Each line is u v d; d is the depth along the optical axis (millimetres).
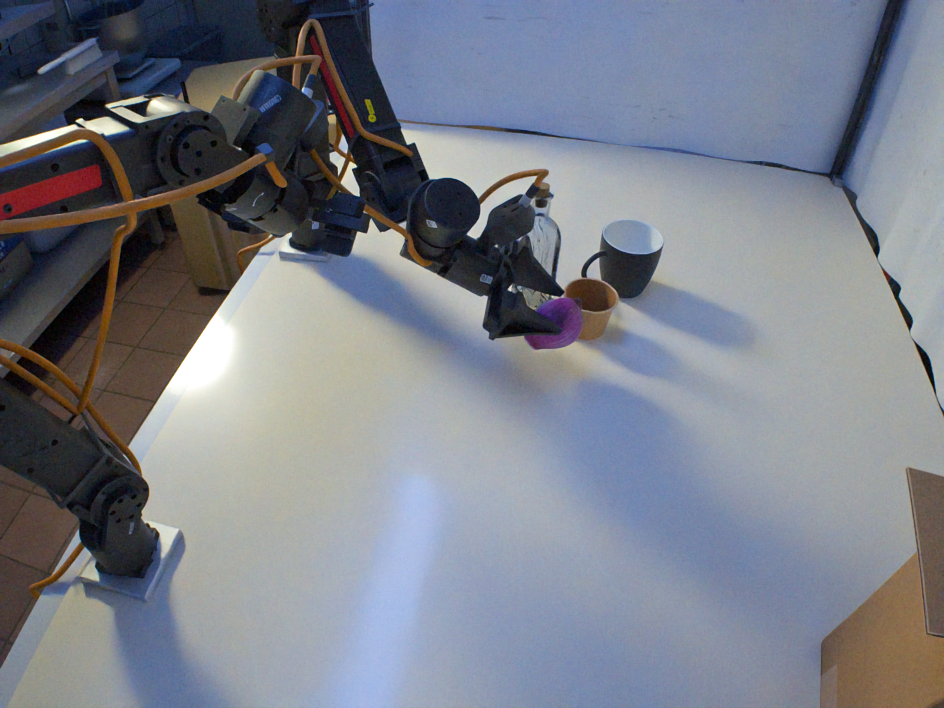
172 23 3030
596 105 1247
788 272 991
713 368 835
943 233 840
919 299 901
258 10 713
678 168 1225
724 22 1091
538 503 687
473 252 718
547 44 1190
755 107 1182
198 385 801
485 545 650
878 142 1093
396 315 902
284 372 820
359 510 678
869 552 635
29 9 1694
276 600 601
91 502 517
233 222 634
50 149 353
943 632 302
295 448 734
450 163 1216
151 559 608
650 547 648
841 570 621
